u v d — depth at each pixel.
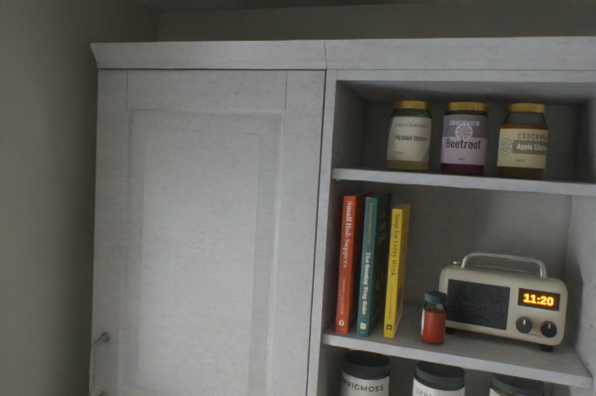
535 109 0.893
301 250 0.936
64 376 1.125
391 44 0.846
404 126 0.953
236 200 0.971
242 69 0.960
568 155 1.064
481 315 0.949
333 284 1.008
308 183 0.925
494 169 1.109
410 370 1.190
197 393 1.027
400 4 1.168
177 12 1.341
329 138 0.908
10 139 0.942
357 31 1.202
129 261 1.060
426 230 1.161
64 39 1.049
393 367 1.202
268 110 0.941
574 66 0.783
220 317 0.996
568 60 0.782
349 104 1.021
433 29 1.150
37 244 1.023
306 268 0.935
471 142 0.927
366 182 1.196
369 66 0.878
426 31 1.155
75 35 1.078
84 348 1.181
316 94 0.911
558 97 0.957
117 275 1.061
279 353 0.961
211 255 0.994
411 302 1.180
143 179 1.031
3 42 0.912
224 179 0.976
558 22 1.073
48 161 1.033
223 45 0.936
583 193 0.802
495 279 0.942
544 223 1.086
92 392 1.047
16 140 0.955
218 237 0.987
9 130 0.938
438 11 1.144
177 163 1.005
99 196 1.063
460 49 0.818
